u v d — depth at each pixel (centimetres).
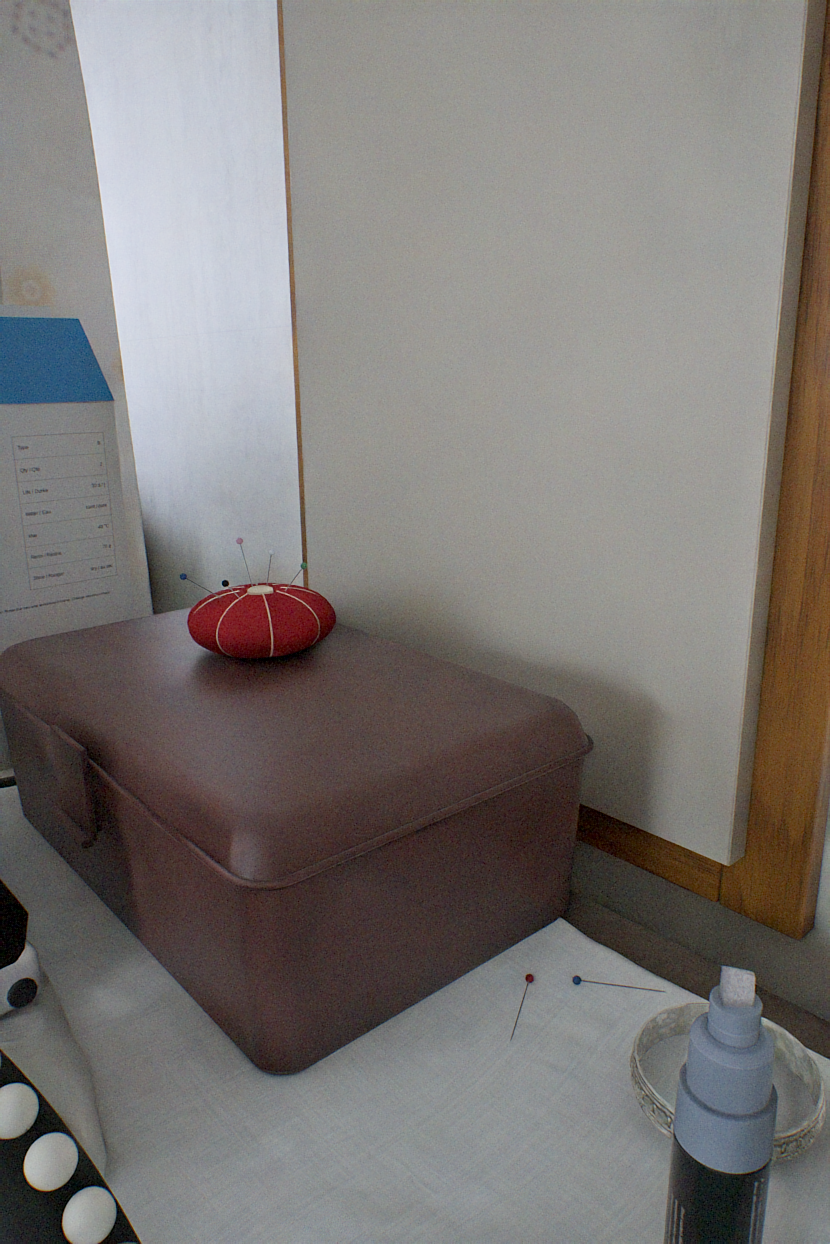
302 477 71.2
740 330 40.8
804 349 40.6
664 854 51.8
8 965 35.5
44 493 58.4
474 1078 33.7
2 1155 14.4
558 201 46.7
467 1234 27.7
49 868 48.2
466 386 54.0
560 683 52.9
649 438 45.4
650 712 48.5
